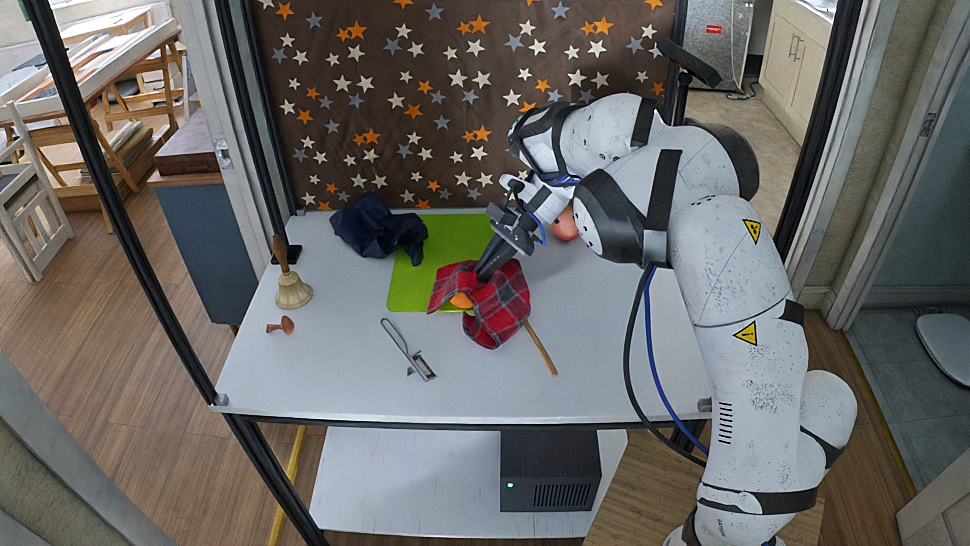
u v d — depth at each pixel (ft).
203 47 3.820
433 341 3.447
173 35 10.559
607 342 3.388
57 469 2.034
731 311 1.617
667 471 2.988
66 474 2.084
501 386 3.171
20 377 1.874
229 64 3.094
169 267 8.532
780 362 1.608
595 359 3.291
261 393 3.164
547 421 3.022
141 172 10.789
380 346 3.428
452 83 3.806
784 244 2.187
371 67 3.737
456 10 3.459
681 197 1.793
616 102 2.045
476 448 5.145
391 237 4.159
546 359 3.256
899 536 4.662
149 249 8.933
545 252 4.057
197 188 5.577
